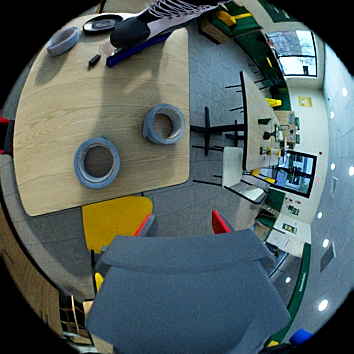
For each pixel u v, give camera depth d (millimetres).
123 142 252
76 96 134
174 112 271
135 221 624
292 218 3525
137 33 72
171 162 352
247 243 51
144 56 188
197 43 847
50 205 149
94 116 186
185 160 382
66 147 162
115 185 266
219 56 1140
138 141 275
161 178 345
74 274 645
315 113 1827
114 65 156
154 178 331
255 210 3739
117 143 244
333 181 1345
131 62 178
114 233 556
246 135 620
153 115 238
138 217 630
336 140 1056
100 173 235
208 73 1139
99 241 497
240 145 1965
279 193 4106
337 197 1017
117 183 268
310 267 1127
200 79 1103
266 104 804
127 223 597
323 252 895
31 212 98
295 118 2552
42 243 398
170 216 1361
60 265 527
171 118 305
